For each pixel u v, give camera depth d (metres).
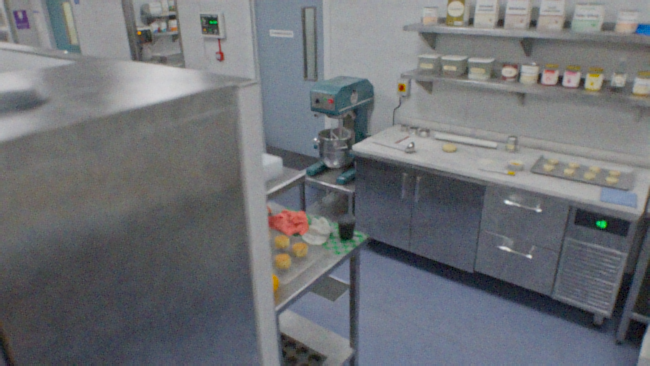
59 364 1.079
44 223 0.978
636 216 2.443
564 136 3.178
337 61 4.115
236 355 1.600
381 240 3.607
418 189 3.189
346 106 3.641
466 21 3.181
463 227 3.126
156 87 1.267
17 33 7.302
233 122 1.341
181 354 1.388
